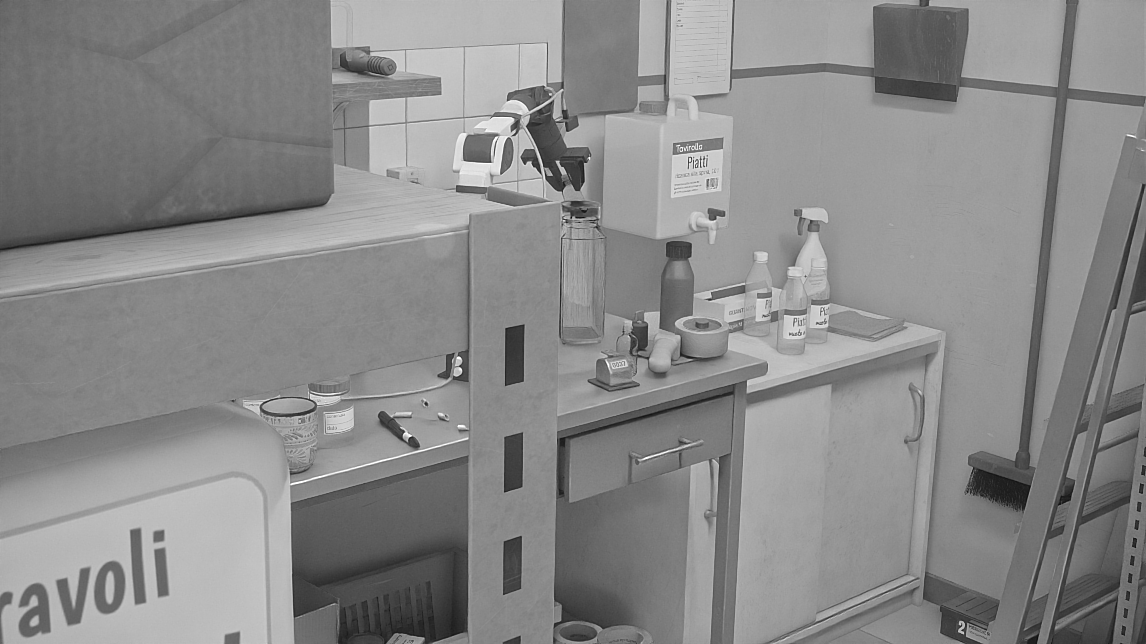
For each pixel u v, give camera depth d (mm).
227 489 520
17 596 473
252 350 439
